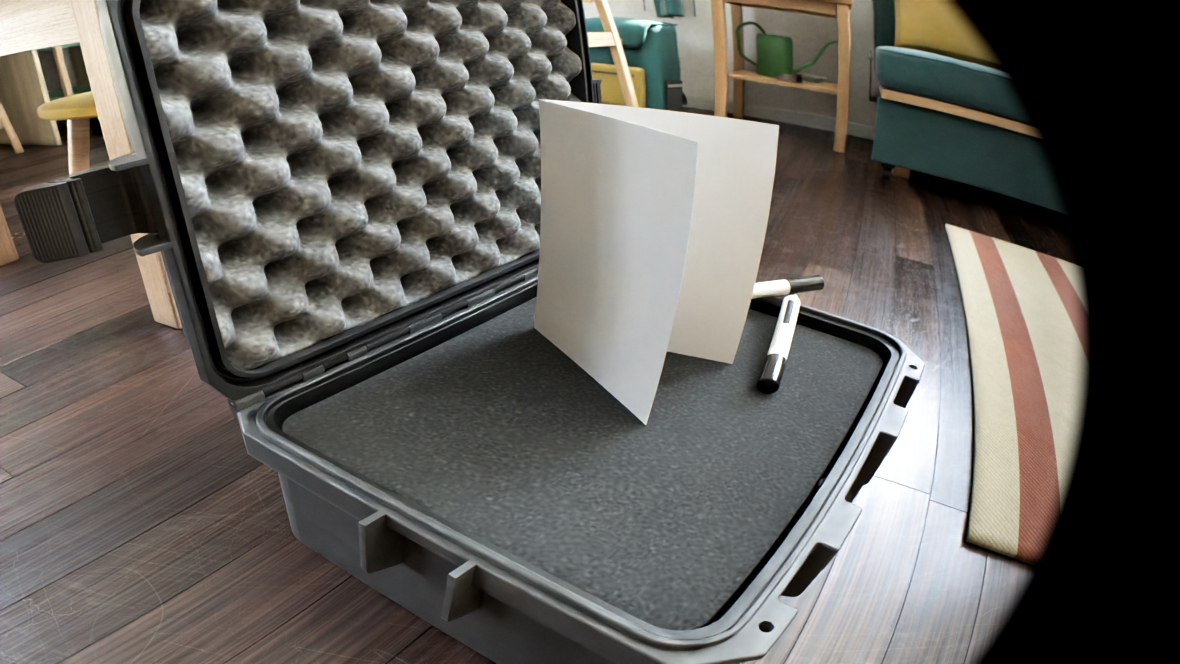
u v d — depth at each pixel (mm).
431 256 508
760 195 347
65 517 536
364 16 381
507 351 481
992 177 891
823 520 268
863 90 1494
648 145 309
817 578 351
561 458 368
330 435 419
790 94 1704
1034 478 339
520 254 555
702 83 1918
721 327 415
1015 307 583
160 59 318
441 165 451
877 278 727
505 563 288
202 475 569
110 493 559
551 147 404
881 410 325
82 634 421
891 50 910
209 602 440
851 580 339
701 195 372
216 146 355
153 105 323
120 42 297
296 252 424
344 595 432
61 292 971
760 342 443
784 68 1465
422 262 478
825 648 297
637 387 384
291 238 406
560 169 403
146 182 346
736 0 1345
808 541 255
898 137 1037
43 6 647
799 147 1443
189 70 331
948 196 1037
